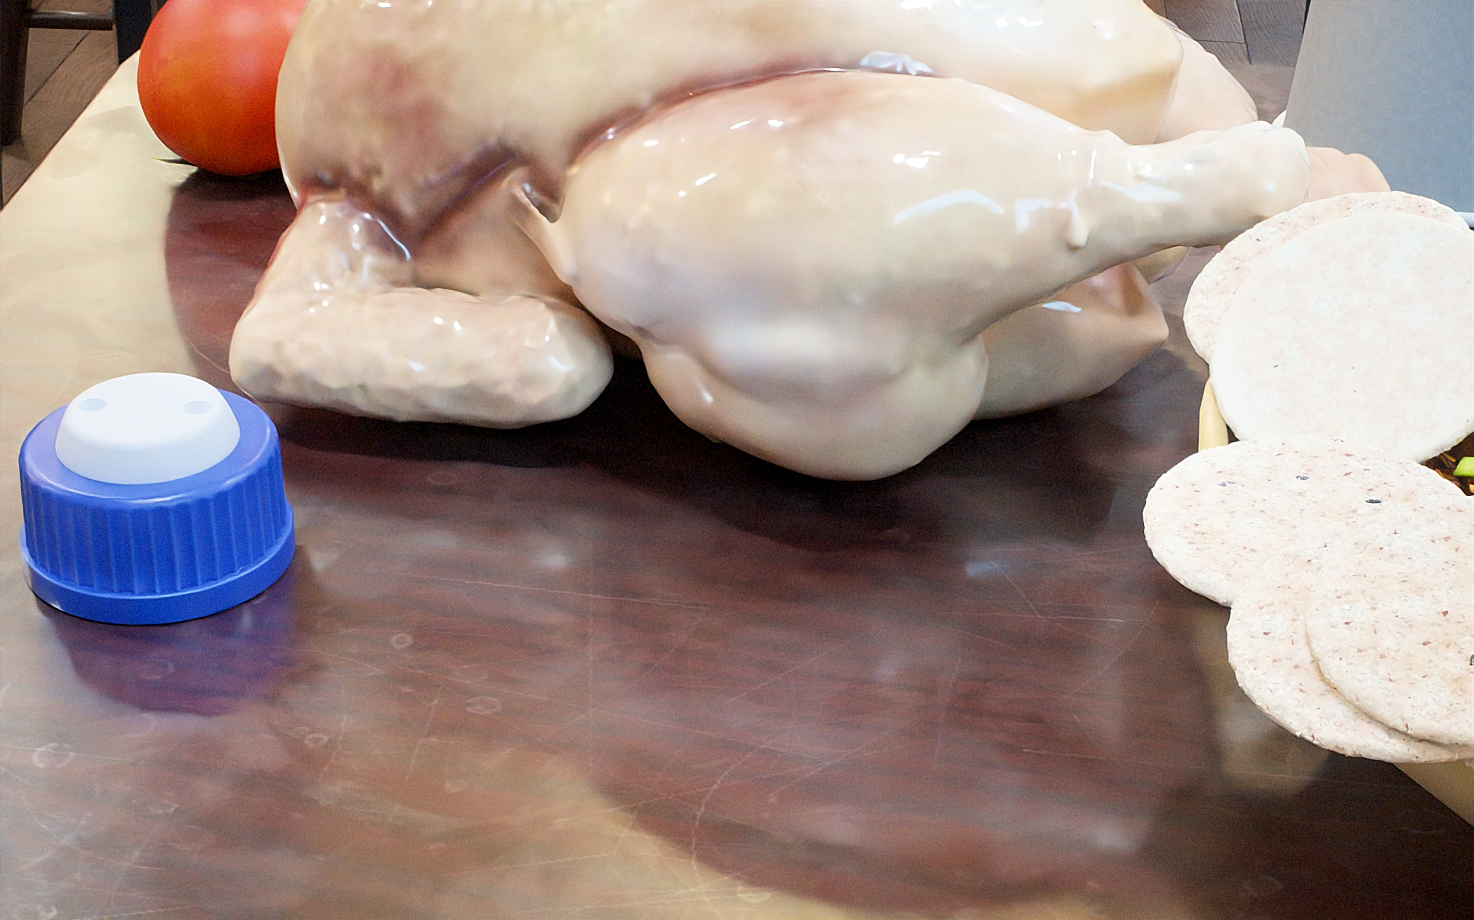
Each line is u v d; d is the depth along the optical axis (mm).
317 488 559
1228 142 513
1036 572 535
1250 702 496
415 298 569
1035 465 573
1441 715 374
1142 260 603
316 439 577
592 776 473
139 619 511
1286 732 488
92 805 462
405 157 572
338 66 579
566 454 573
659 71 551
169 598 510
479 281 580
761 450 543
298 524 546
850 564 537
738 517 552
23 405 588
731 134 524
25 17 2330
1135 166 514
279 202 686
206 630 511
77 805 462
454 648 507
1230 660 396
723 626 516
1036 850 456
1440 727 372
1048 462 574
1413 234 468
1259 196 505
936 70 544
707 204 520
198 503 506
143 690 493
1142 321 568
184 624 513
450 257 578
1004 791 471
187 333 620
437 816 462
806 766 477
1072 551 542
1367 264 468
